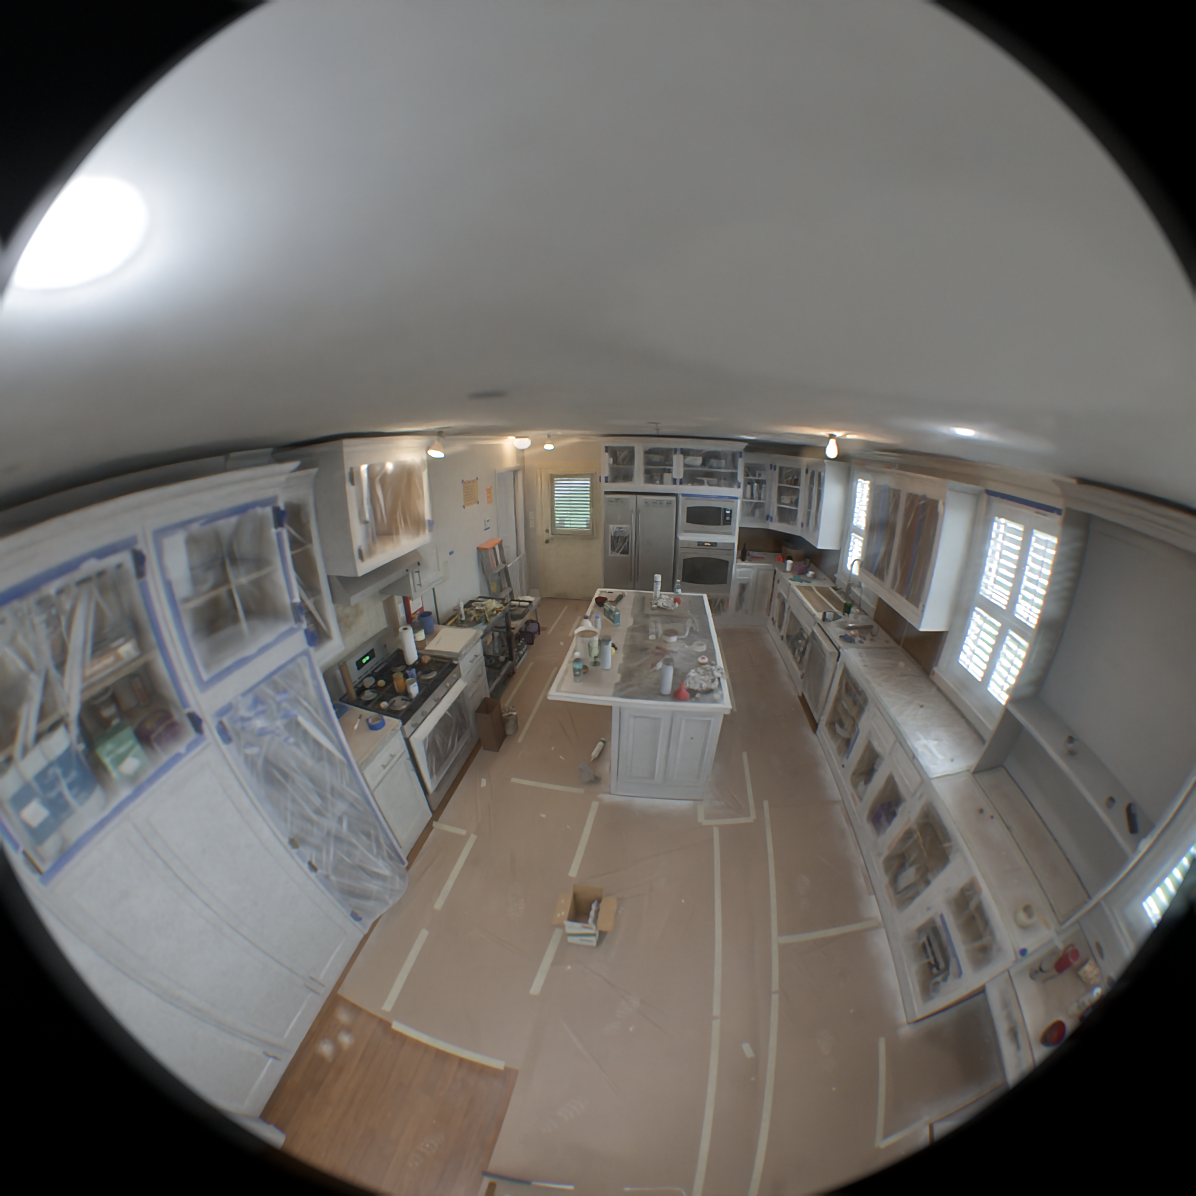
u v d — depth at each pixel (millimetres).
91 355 91
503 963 1336
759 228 164
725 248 198
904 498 2325
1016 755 1173
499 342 455
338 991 909
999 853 801
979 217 73
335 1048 575
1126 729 471
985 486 1659
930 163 60
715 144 96
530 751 3057
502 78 58
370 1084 453
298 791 1148
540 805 2504
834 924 1378
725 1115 449
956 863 961
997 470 1511
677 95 69
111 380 148
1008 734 1207
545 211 162
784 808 2340
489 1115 465
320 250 149
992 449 912
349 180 96
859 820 1985
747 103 67
